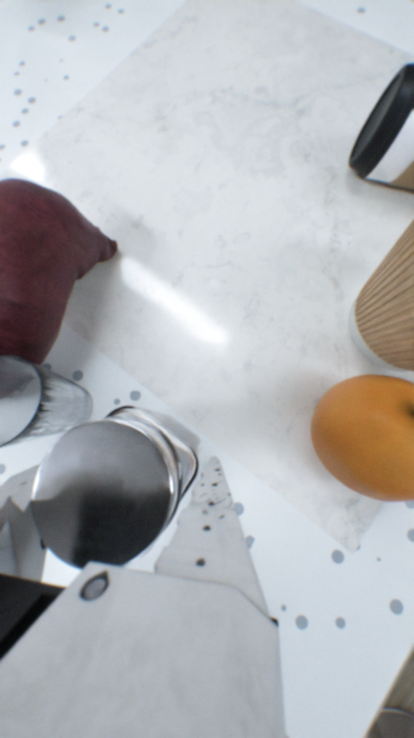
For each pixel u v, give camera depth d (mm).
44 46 273
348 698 156
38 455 190
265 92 251
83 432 83
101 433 83
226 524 63
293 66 257
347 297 206
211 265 216
